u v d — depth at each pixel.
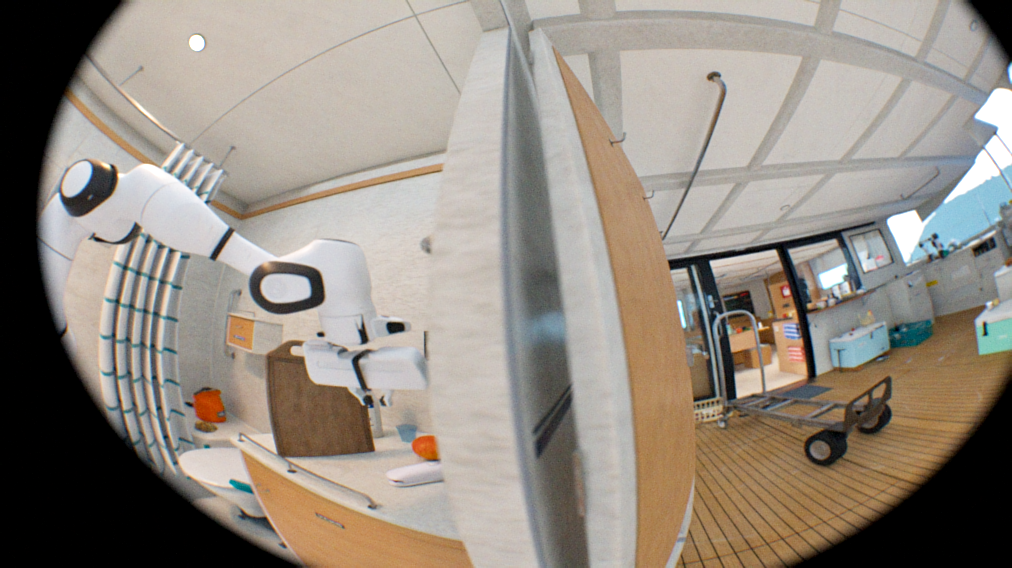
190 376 0.568
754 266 4.148
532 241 0.361
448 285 0.216
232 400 0.629
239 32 0.391
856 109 0.848
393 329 0.371
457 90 0.866
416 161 1.152
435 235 0.244
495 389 0.167
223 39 0.381
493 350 0.183
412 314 0.791
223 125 0.728
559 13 0.605
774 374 2.553
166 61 0.300
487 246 0.229
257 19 0.382
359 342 0.324
